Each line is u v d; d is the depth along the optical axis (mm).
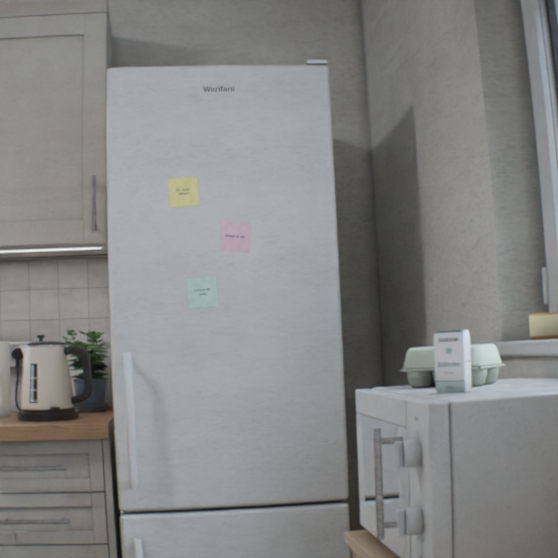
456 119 2142
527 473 1178
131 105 2266
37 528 2253
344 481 2264
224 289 2262
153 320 2232
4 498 2241
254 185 2292
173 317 2240
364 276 3009
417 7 2407
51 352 2413
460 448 1168
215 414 2235
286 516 2238
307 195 2308
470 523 1163
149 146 2264
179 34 2990
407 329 2664
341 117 3041
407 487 1275
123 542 2180
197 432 2225
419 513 1197
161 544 2191
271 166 2302
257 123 2306
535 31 1874
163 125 2273
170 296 2243
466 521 1162
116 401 2206
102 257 2890
